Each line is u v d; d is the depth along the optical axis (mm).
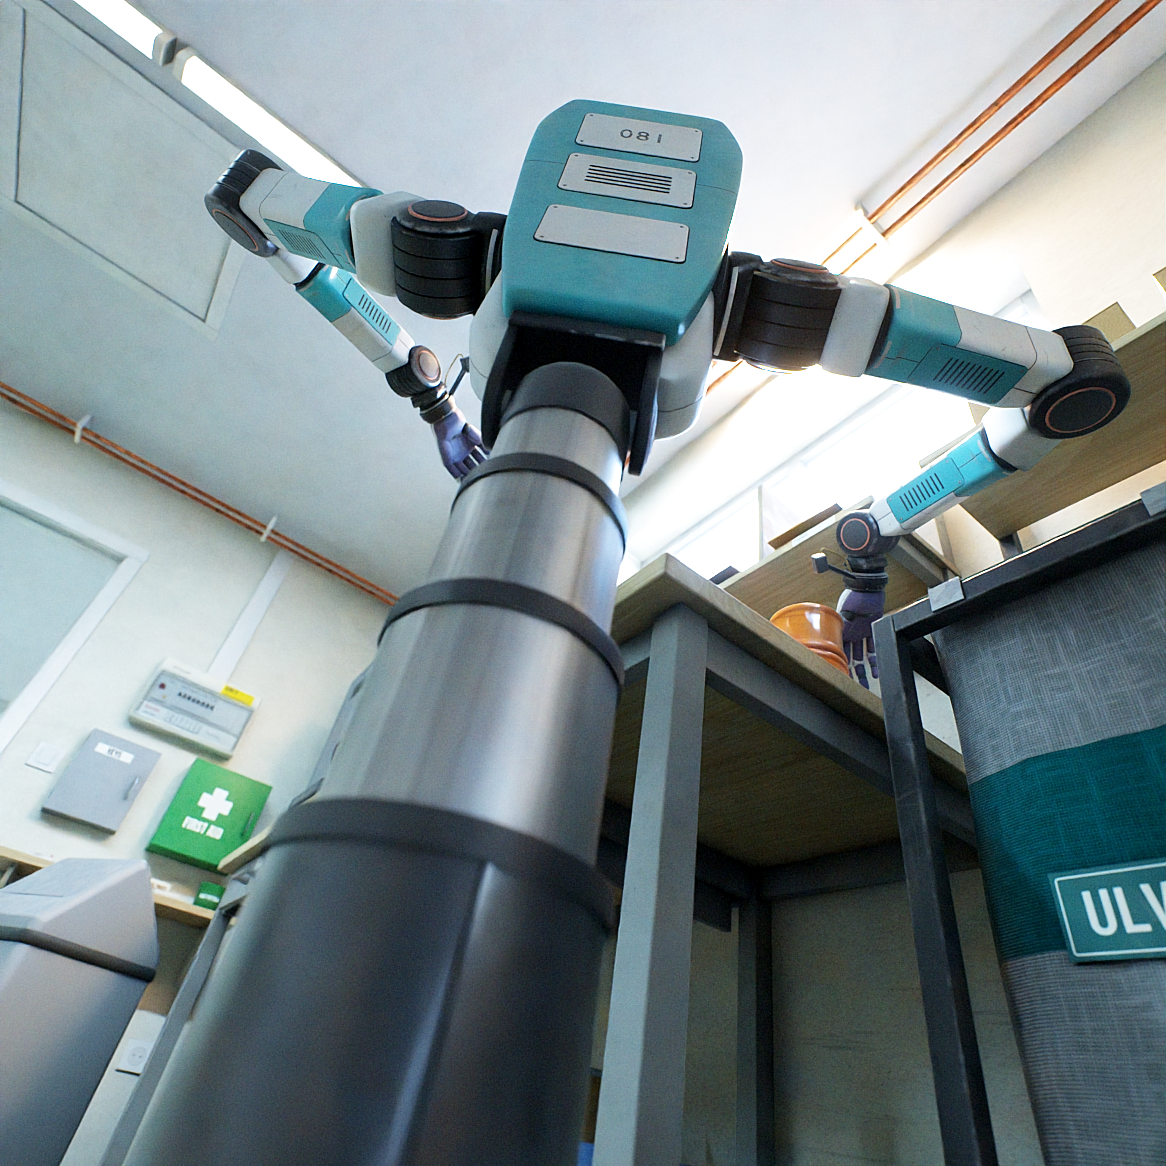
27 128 1979
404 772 288
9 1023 1507
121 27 1695
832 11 1509
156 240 2182
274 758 2870
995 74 1546
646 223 683
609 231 663
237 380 2570
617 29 1594
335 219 781
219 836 2518
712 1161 1076
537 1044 241
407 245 723
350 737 319
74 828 2376
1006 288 1614
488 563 375
